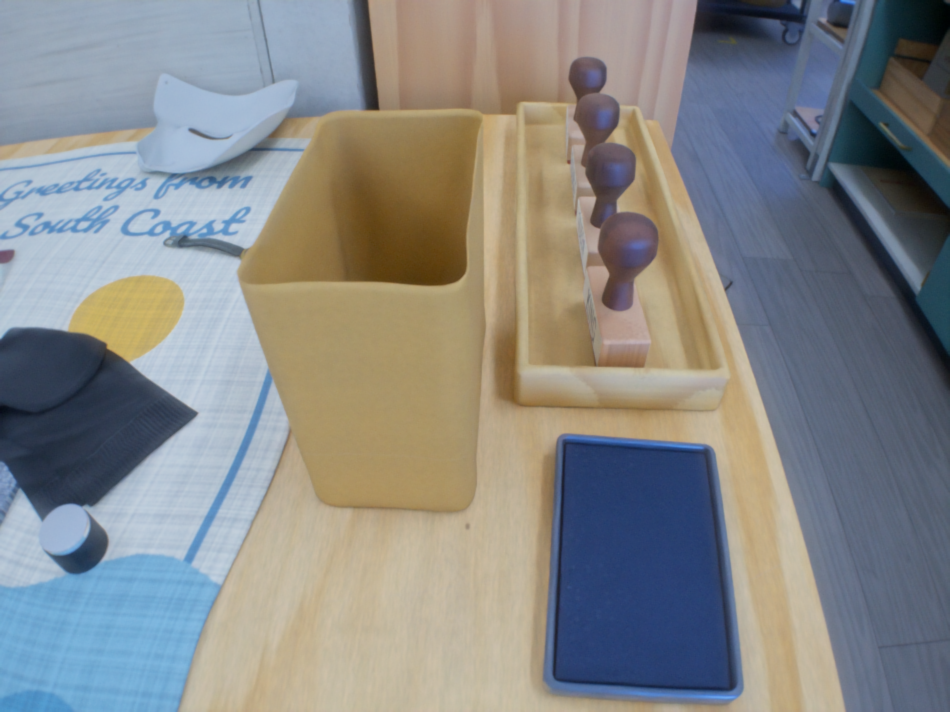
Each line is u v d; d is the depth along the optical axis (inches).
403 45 20.27
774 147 94.70
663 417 11.45
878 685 38.81
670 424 11.34
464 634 8.73
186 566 9.36
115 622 8.64
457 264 12.17
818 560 46.12
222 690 8.08
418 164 10.56
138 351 12.79
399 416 8.38
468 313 7.26
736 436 11.11
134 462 10.56
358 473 9.47
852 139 80.07
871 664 39.95
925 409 56.52
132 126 22.51
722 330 13.07
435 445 8.75
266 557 9.56
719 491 9.77
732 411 11.52
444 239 11.72
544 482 10.52
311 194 9.40
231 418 11.49
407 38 20.08
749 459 10.75
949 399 57.34
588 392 11.27
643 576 8.91
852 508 49.23
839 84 76.86
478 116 9.82
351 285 6.74
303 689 8.14
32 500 10.02
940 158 60.25
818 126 90.75
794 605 8.84
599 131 14.50
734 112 103.88
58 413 11.17
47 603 8.79
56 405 11.22
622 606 8.60
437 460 9.01
